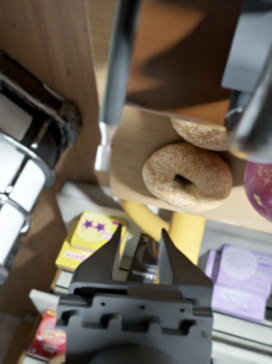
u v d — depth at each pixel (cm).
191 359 21.3
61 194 218.8
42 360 220.6
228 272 199.0
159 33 14.0
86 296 22.1
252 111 7.8
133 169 44.8
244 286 194.8
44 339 203.0
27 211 149.7
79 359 21.4
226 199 44.3
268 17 11.9
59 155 181.3
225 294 201.8
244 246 204.2
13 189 150.7
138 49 14.8
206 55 14.2
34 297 201.8
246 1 11.8
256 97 7.4
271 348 219.1
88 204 215.7
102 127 9.7
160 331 20.9
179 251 26.5
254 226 46.8
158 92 16.2
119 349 20.9
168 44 14.3
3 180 149.2
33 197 160.0
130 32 8.6
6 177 150.3
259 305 199.0
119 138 41.3
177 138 38.8
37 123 166.9
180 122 33.8
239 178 40.9
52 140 170.0
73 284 22.1
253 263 201.2
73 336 21.0
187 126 33.9
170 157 38.3
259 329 224.9
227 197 40.5
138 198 49.2
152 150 41.3
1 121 155.8
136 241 233.8
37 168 160.6
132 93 16.6
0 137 153.6
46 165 159.4
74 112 175.1
